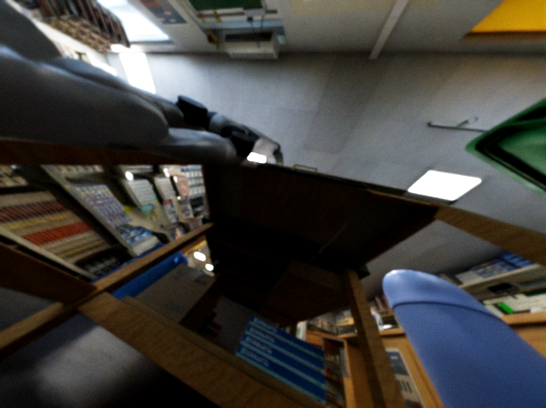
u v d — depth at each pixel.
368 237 0.630
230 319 1.775
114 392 0.374
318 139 1.688
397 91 1.243
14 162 0.220
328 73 1.319
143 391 0.444
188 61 1.652
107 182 1.273
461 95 1.140
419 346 0.584
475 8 0.764
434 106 1.224
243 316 1.833
